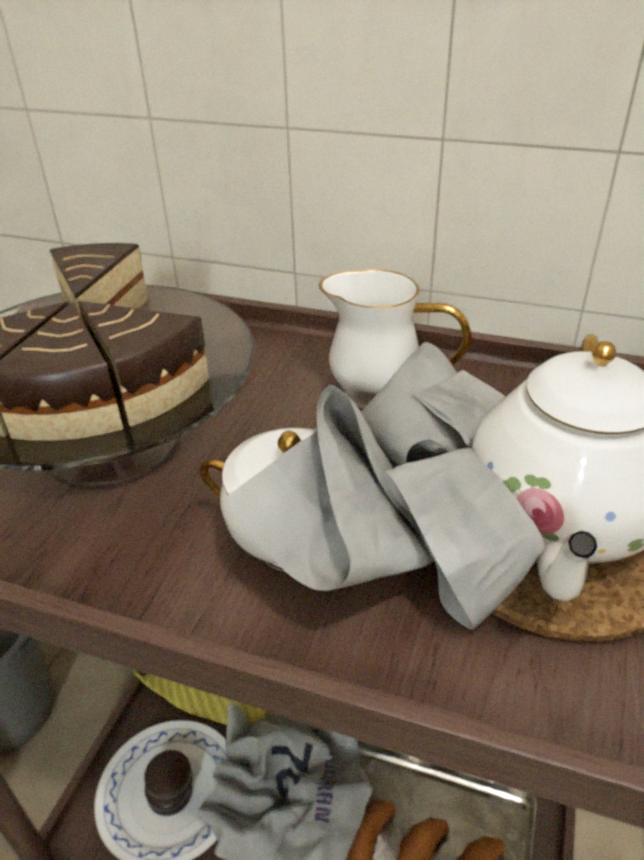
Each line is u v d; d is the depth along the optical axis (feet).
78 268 1.788
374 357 1.859
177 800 2.893
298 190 2.277
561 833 2.866
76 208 2.607
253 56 2.071
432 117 2.010
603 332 2.228
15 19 2.243
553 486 1.300
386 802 2.914
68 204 2.608
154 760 2.952
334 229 2.318
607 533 1.293
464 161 2.054
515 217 2.103
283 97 2.114
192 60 2.137
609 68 1.800
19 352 1.462
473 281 2.268
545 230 2.097
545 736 1.241
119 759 3.104
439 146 2.052
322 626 1.435
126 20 2.129
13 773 3.530
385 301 1.982
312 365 2.228
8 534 1.661
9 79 2.378
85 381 1.420
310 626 1.436
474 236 2.178
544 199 2.044
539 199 2.049
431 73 1.942
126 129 2.347
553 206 2.048
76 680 3.942
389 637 1.411
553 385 1.321
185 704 3.351
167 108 2.255
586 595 1.437
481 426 1.490
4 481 1.812
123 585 1.531
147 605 1.486
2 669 3.205
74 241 2.703
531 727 1.254
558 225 2.076
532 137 1.956
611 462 1.270
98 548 1.619
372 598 1.490
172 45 2.129
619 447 1.269
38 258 2.814
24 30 2.255
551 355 2.158
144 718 3.314
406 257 2.294
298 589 1.513
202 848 2.805
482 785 3.010
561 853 2.798
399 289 1.940
